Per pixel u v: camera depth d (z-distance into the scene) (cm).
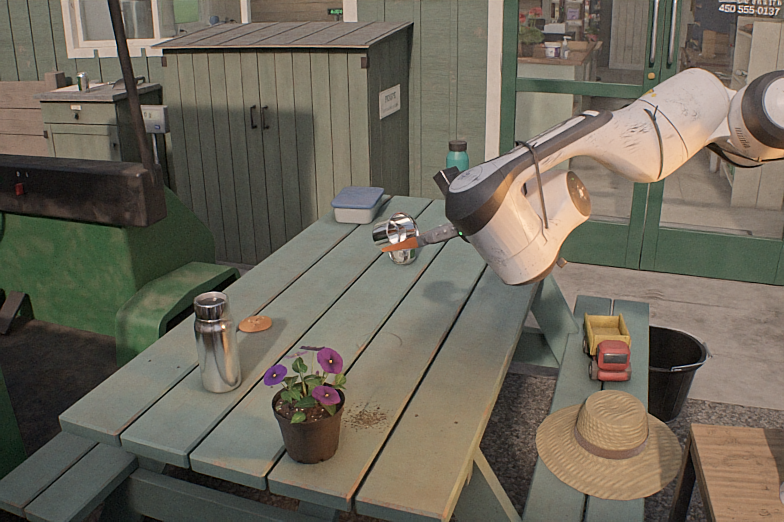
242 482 109.7
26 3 432.7
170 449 113.5
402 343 147.4
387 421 121.1
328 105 322.6
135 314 213.7
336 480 106.3
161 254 235.6
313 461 109.6
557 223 92.2
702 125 88.4
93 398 127.1
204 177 360.3
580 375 188.7
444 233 107.1
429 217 224.3
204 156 355.7
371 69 315.1
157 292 223.4
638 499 141.0
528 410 247.6
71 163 212.6
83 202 210.3
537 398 254.7
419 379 134.8
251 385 132.8
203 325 124.4
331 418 106.7
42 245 230.9
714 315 313.5
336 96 319.6
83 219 213.2
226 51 329.9
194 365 139.7
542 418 242.7
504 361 139.9
